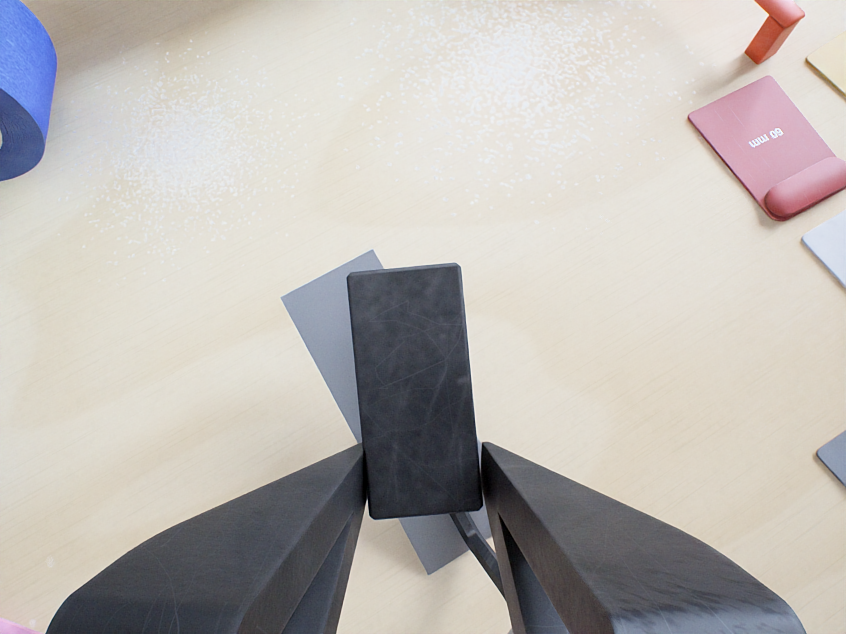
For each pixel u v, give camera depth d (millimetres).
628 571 78
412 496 133
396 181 364
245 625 69
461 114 378
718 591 73
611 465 316
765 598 71
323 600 111
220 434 318
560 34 397
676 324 339
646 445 319
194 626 67
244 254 349
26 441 316
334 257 349
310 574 96
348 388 293
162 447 316
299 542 89
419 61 390
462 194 362
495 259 350
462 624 293
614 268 349
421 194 361
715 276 348
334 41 393
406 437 133
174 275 344
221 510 97
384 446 133
